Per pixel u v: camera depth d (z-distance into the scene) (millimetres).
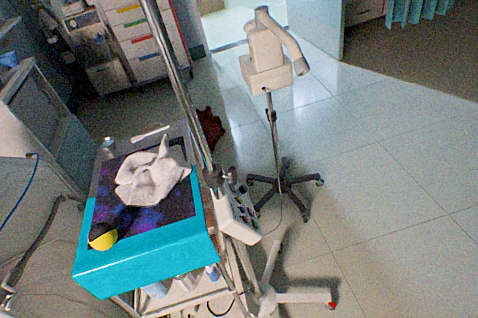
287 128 2133
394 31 2792
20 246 786
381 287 1254
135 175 820
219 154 2097
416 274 1259
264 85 1112
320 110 2195
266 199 1592
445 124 1824
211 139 2148
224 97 2629
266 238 1540
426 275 1248
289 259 1432
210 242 692
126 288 746
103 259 681
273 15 3788
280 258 1445
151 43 2662
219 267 793
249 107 2430
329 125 2055
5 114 1456
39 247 848
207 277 952
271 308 1187
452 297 1171
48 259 887
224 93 2679
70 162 1820
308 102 2299
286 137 2066
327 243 1446
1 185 782
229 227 695
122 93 3150
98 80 2877
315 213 1581
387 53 2546
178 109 2660
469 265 1238
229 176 671
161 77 2884
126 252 680
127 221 748
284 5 3959
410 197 1523
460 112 1867
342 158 1814
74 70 2978
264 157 1974
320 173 1768
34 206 887
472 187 1486
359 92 2245
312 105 2260
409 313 1165
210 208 1146
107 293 743
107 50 2897
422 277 1246
